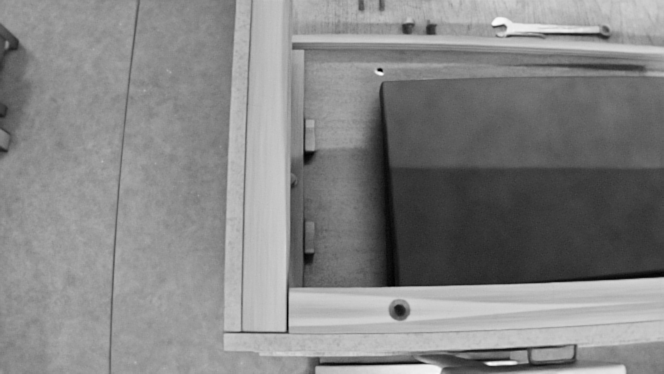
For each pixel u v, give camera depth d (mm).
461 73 695
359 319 367
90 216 1606
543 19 795
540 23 793
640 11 799
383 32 791
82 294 1556
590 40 787
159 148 1649
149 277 1565
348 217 656
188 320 1538
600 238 586
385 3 801
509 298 368
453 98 624
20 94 1698
